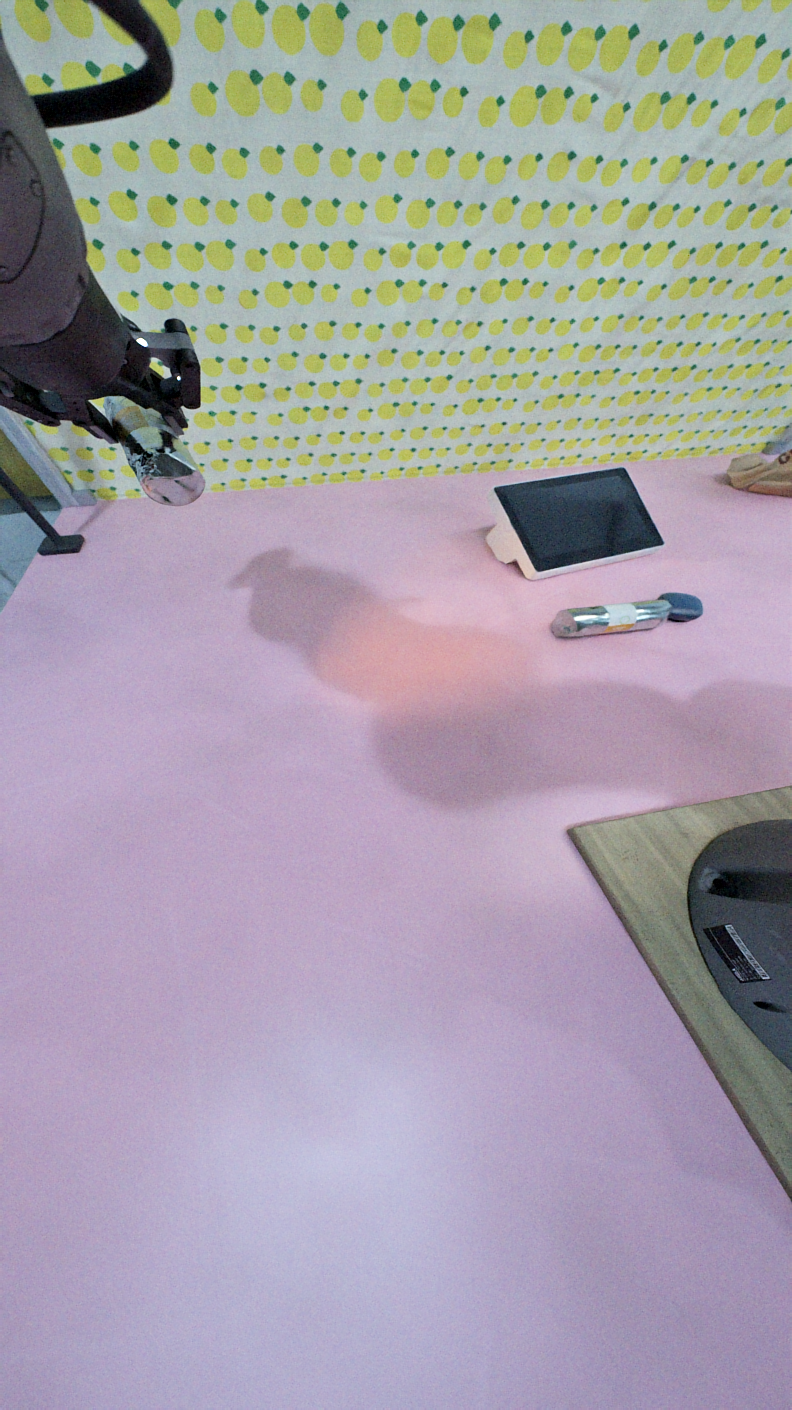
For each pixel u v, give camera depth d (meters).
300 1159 0.215
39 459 0.686
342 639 0.504
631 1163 0.214
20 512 0.884
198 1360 0.176
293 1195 0.206
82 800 0.356
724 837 0.312
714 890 0.282
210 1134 0.221
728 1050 0.234
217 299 0.570
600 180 0.536
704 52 0.464
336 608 0.548
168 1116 0.225
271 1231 0.199
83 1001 0.260
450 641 0.501
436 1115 0.225
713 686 0.448
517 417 0.793
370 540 0.677
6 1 0.372
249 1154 0.216
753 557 0.637
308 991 0.263
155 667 0.470
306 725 0.412
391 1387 0.171
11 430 0.647
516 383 0.738
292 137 0.464
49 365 0.190
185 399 0.272
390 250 0.558
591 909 0.296
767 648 0.491
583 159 0.518
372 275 0.577
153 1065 0.240
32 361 0.186
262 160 0.474
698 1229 0.199
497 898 0.301
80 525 0.716
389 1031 0.250
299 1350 0.177
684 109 0.497
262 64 0.421
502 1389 0.171
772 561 0.629
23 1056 0.242
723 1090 0.232
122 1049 0.244
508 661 0.476
